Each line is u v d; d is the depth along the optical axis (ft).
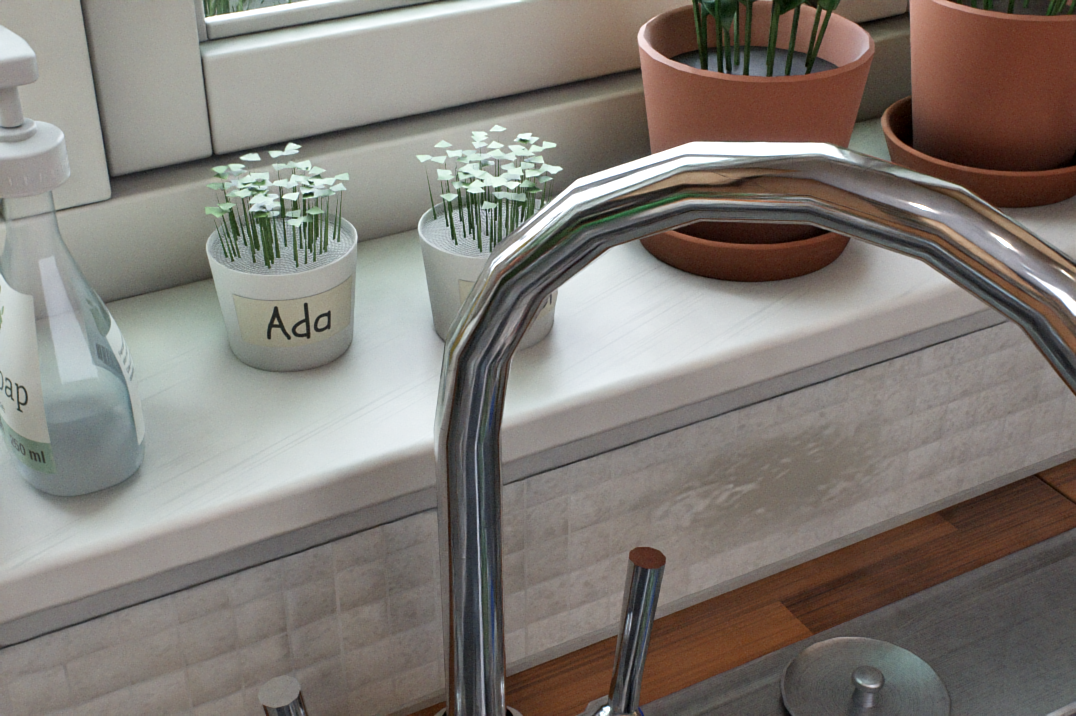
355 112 2.440
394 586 2.191
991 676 2.372
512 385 2.108
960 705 2.318
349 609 2.170
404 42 2.426
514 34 2.518
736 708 2.314
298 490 1.918
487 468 1.669
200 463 1.950
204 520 1.868
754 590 2.560
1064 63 2.455
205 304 2.304
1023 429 2.778
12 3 2.050
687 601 2.516
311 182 2.074
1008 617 2.490
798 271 2.359
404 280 2.368
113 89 2.228
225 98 2.320
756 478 2.468
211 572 2.031
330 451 1.973
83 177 2.212
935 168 2.580
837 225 1.345
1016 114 2.510
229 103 2.327
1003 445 2.770
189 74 2.274
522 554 2.289
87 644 1.972
